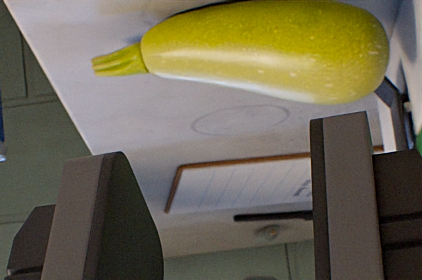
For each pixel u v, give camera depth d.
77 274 0.111
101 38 0.671
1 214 1.682
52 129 1.700
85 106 0.809
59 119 1.702
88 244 0.114
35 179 1.688
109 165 0.122
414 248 0.106
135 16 0.641
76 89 0.766
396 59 0.709
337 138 0.115
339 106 0.894
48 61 0.701
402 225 0.109
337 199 0.108
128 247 0.124
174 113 0.856
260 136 0.962
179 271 1.652
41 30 0.645
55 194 1.682
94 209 0.117
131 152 0.963
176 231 1.400
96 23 0.645
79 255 0.113
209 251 1.607
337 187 0.109
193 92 0.807
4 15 1.735
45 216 0.125
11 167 1.693
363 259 0.102
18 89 1.713
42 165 1.691
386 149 0.835
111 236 0.117
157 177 1.075
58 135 1.697
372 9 0.677
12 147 1.698
